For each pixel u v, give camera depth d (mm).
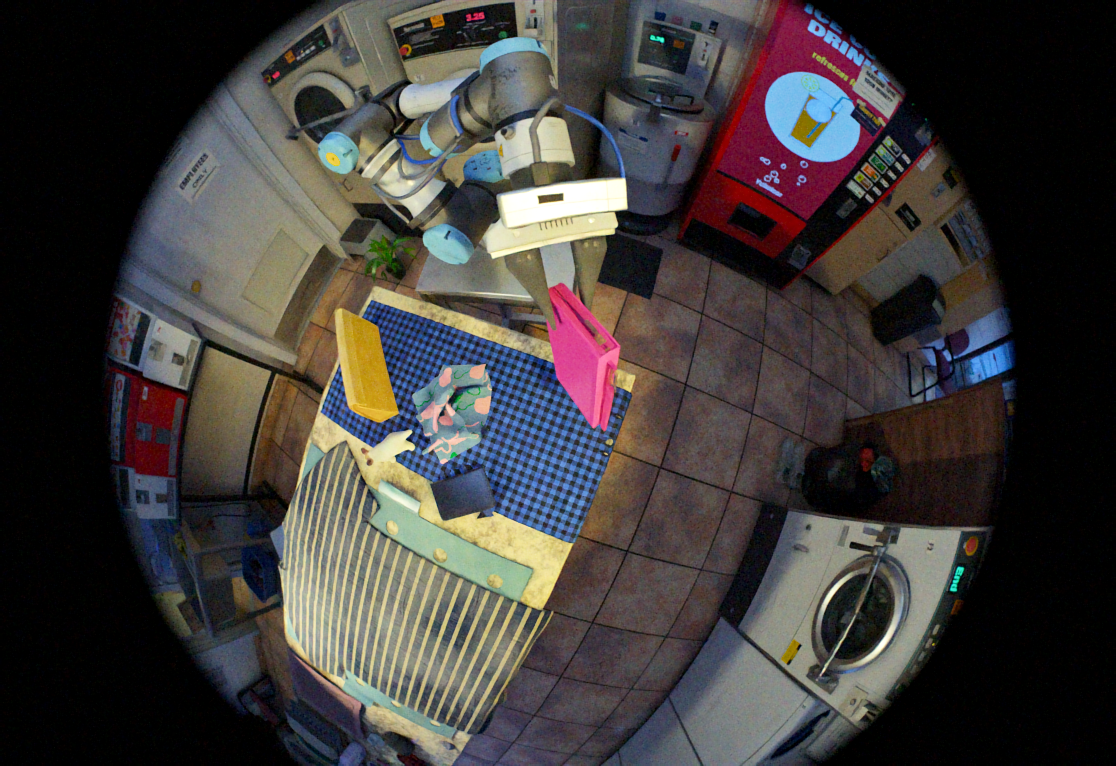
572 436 533
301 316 1503
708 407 1426
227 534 940
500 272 582
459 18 352
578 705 1054
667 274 1588
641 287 1558
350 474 506
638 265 1589
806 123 513
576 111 172
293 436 1398
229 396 988
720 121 932
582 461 522
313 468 509
